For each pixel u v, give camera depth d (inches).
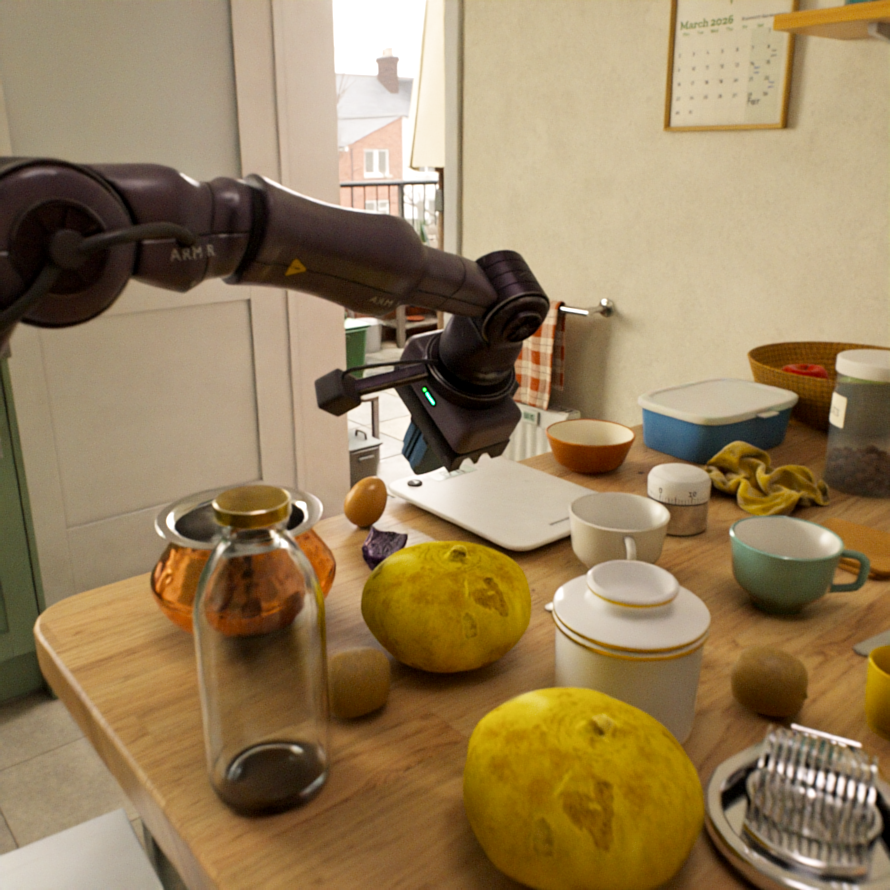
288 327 113.56
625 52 63.56
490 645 24.54
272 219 16.88
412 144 175.35
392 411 178.08
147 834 31.28
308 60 106.57
